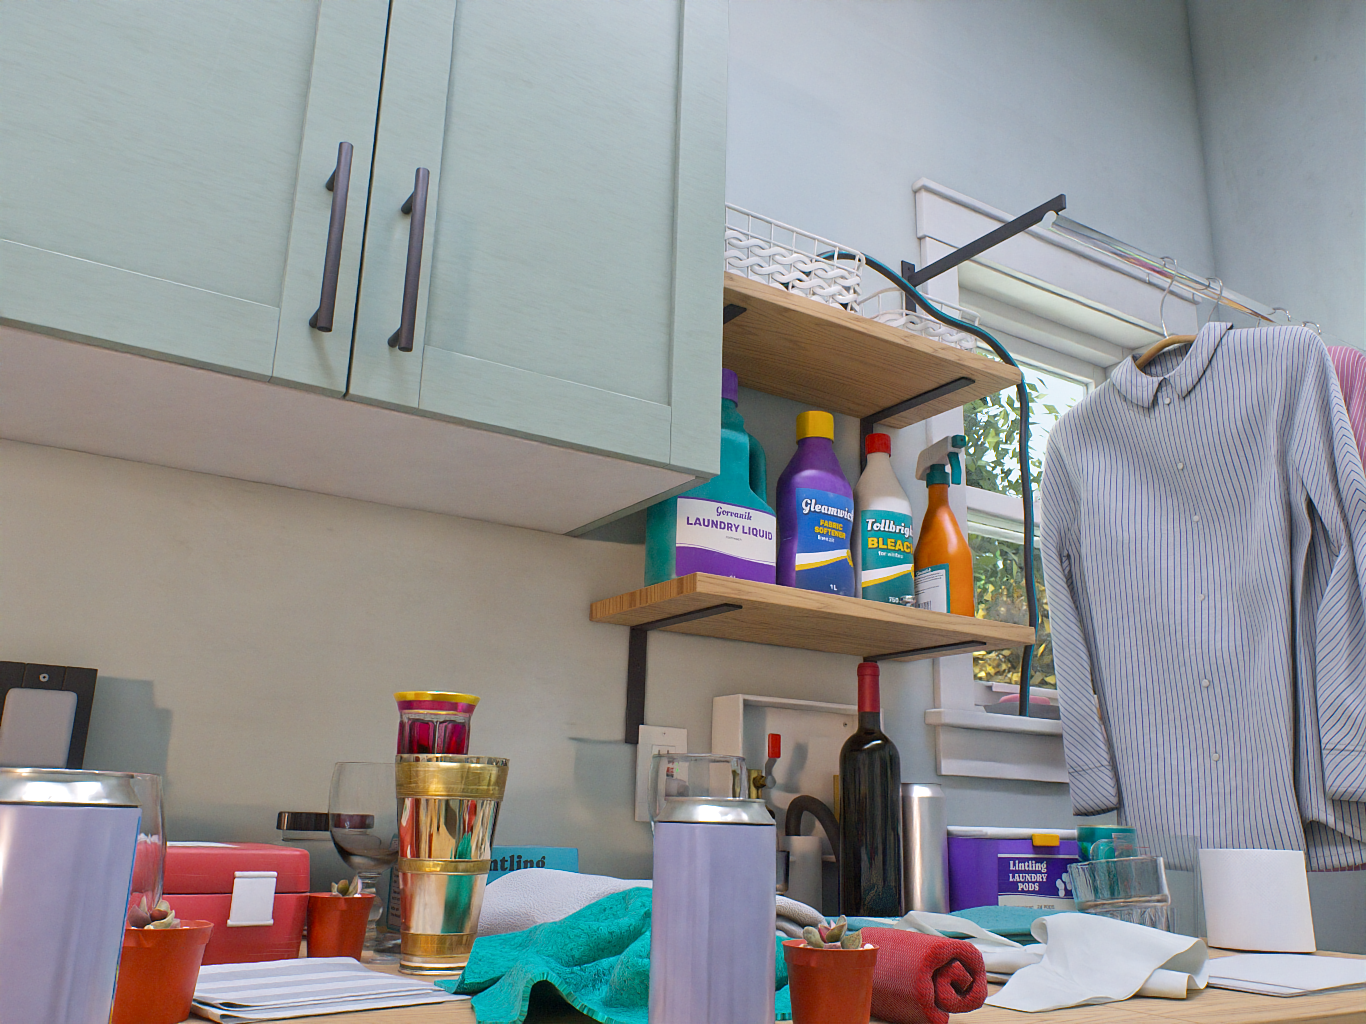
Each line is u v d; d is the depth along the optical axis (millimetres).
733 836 582
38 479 1096
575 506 1263
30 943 410
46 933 414
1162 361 1695
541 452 1079
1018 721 1703
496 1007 668
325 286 909
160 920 632
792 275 1401
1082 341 2180
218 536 1175
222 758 1134
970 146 1995
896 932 695
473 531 1331
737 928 571
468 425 1015
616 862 1343
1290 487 1477
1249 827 1429
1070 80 2209
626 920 735
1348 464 1395
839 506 1446
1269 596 1455
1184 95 2434
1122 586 1650
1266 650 1452
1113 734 1624
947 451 1560
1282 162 2263
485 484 1189
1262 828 1415
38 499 1093
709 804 591
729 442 1353
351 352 962
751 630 1421
